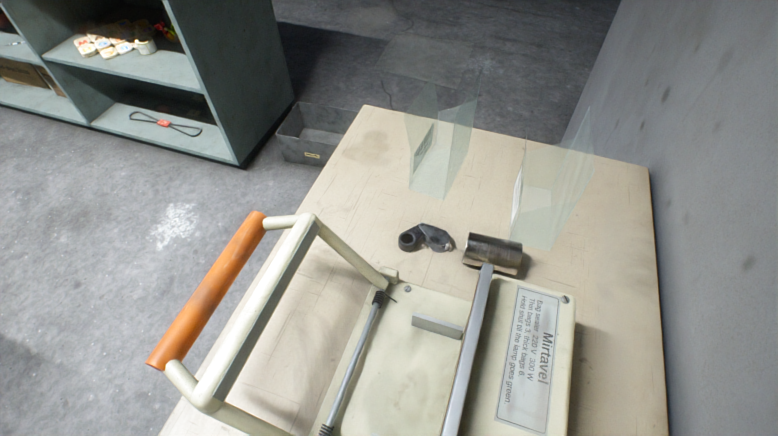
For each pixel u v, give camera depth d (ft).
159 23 6.086
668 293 1.816
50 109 6.737
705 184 1.743
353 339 1.619
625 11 4.049
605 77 4.205
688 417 1.439
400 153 2.378
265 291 1.264
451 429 1.061
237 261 1.390
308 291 1.816
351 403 1.468
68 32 5.800
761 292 1.247
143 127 6.434
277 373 1.590
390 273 1.719
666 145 2.255
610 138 3.434
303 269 1.887
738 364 1.264
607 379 1.580
